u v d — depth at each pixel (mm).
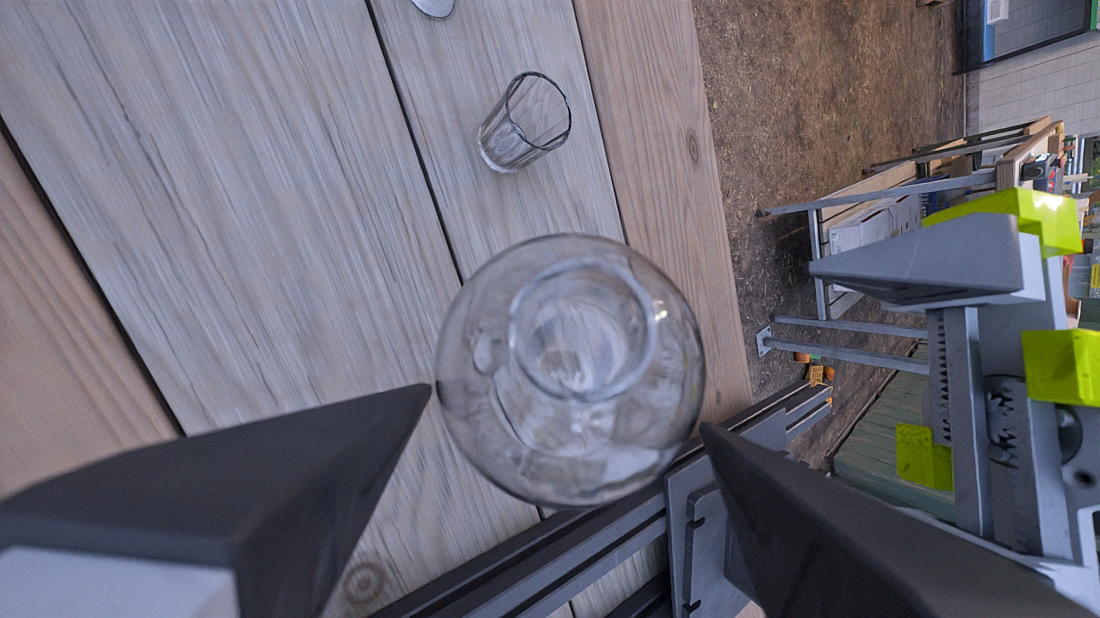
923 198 2122
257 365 183
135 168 157
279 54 181
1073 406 111
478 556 256
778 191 1960
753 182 1822
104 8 150
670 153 342
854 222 1643
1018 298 111
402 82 213
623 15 301
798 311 2161
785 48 1920
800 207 1664
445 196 230
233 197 175
